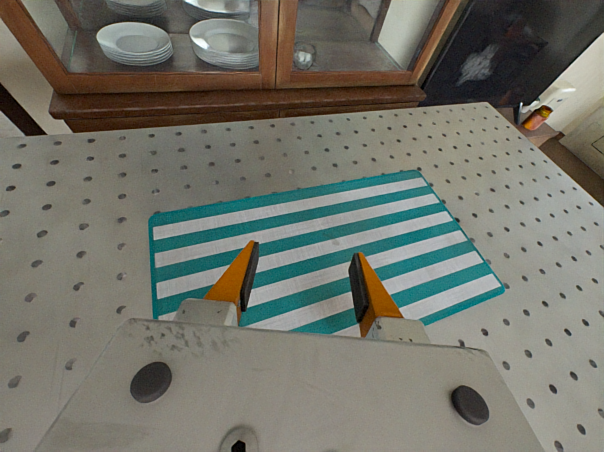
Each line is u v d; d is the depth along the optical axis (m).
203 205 0.429
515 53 1.161
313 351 0.051
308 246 0.420
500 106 1.469
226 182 0.467
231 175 0.478
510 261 0.478
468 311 0.409
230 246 0.397
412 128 0.661
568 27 1.133
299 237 0.426
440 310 0.398
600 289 0.478
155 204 0.419
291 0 0.608
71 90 0.622
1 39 0.770
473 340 0.385
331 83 0.833
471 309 0.412
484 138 0.691
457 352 0.055
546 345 0.400
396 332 0.075
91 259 0.356
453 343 0.378
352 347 0.053
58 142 0.456
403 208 0.500
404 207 0.502
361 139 0.601
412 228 0.477
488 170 0.618
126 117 0.661
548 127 1.586
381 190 0.517
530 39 1.120
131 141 0.482
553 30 1.119
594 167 2.359
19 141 0.440
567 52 1.267
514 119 1.545
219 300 0.078
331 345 0.052
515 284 0.452
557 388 0.368
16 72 0.844
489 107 0.790
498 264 0.470
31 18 0.504
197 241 0.392
